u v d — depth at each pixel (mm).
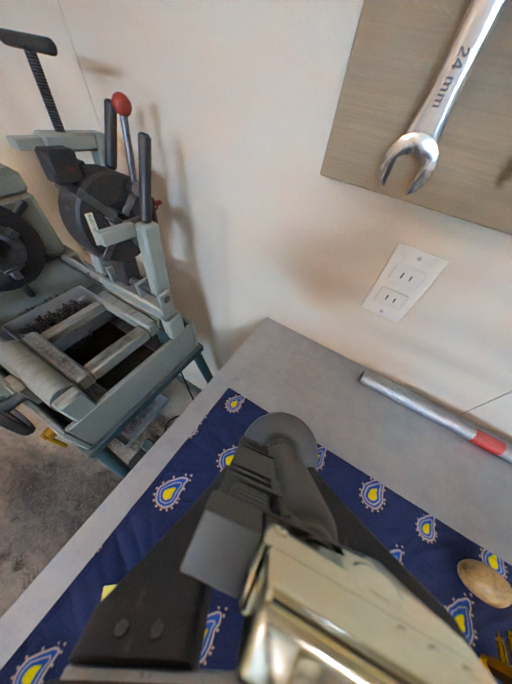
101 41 347
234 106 314
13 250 518
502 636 279
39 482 1008
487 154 216
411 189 233
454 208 252
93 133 378
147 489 332
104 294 550
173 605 81
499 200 231
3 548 873
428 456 404
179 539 104
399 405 459
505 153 210
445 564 316
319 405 441
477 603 295
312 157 307
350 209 324
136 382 515
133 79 360
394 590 61
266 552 58
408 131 209
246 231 439
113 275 510
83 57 378
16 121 578
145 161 324
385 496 359
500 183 223
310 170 318
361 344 475
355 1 210
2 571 837
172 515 317
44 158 300
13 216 493
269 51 261
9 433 1111
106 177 356
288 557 58
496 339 336
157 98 361
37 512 947
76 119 473
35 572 845
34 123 548
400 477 378
